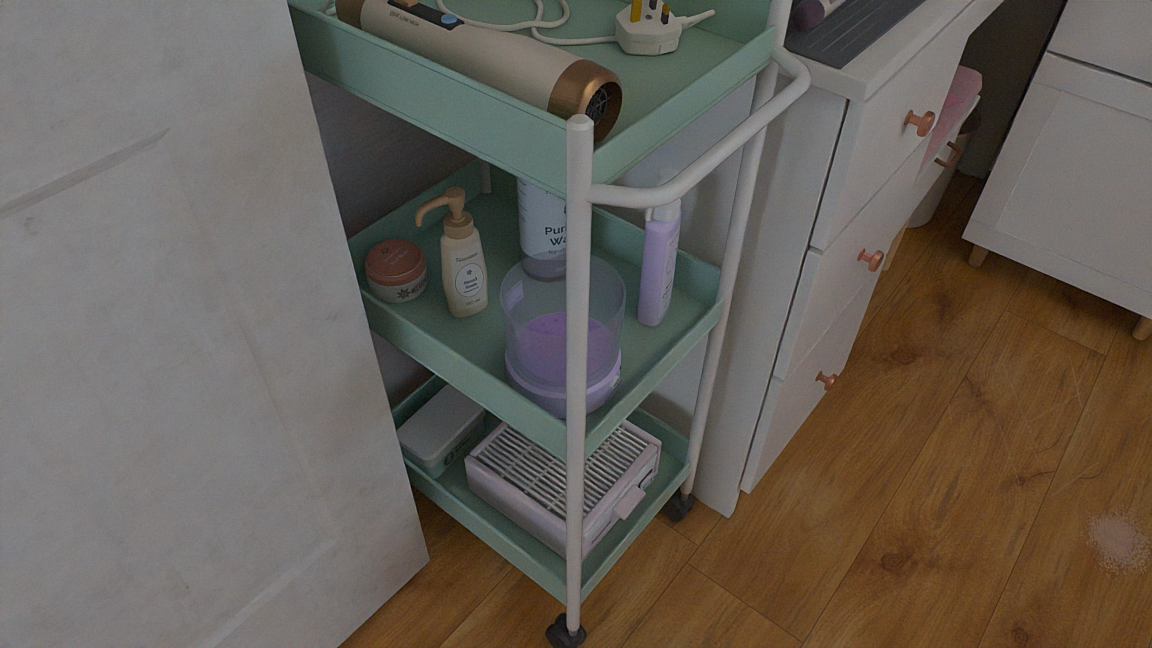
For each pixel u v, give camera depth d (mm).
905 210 1304
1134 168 1305
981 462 1313
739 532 1221
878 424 1367
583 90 539
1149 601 1143
